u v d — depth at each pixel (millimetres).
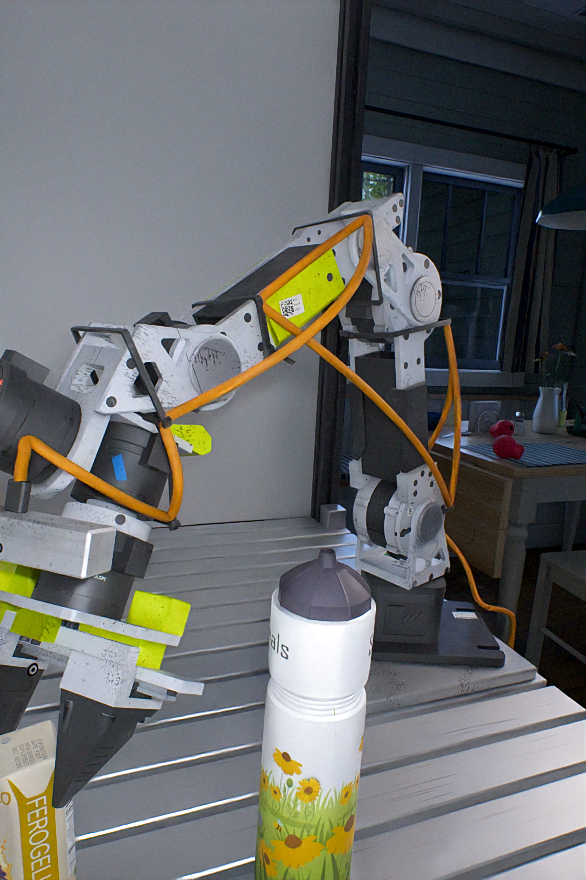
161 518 373
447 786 451
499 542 1758
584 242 3514
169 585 779
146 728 505
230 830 402
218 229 943
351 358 572
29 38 802
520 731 526
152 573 814
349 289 372
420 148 3006
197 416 990
